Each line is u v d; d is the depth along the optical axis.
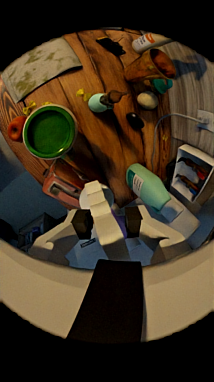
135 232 0.055
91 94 0.165
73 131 0.106
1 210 0.844
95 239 0.488
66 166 0.229
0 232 0.726
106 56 0.081
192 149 0.278
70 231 0.050
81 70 0.103
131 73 0.116
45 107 0.068
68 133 0.110
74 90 0.140
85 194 0.130
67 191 0.185
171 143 0.400
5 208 0.884
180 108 0.229
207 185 0.298
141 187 0.315
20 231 1.202
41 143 0.099
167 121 0.309
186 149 0.288
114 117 0.233
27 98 0.093
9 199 0.876
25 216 1.183
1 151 0.214
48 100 0.129
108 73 0.131
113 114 0.226
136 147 0.334
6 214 0.936
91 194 0.073
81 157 0.270
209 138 0.195
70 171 0.227
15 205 0.982
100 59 0.087
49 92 0.115
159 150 0.398
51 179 0.155
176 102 0.223
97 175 0.337
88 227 0.061
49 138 0.101
